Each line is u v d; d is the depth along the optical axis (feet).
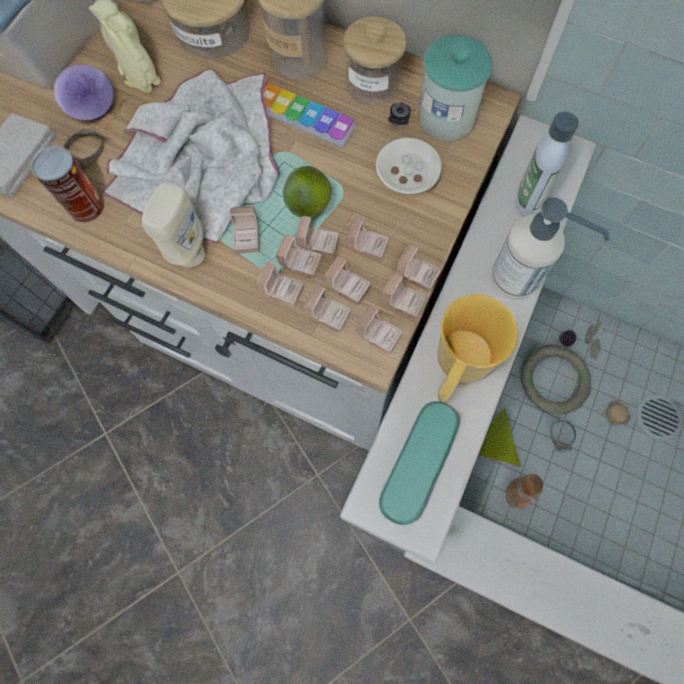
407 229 3.074
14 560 5.130
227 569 5.138
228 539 5.227
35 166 2.727
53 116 3.297
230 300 2.911
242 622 4.989
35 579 5.078
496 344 2.861
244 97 3.252
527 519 4.410
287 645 4.932
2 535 5.202
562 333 4.874
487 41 3.209
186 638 4.937
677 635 3.822
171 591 5.066
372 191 3.154
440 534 2.655
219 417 5.622
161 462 5.459
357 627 4.991
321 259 2.991
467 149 3.264
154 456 5.478
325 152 3.240
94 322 5.948
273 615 5.013
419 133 3.298
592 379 4.815
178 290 2.925
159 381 5.739
